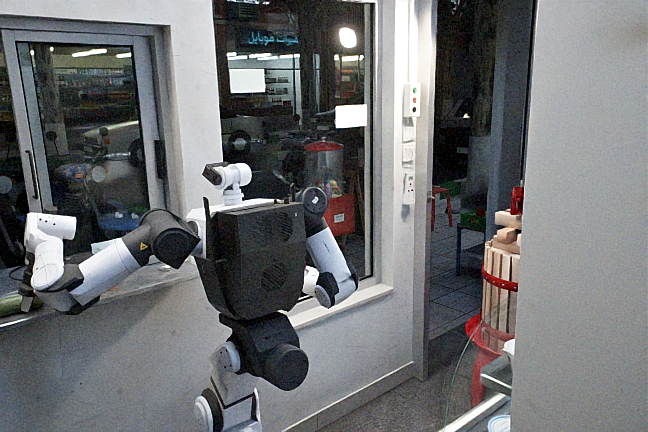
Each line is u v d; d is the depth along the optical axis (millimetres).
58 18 1582
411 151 2671
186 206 1925
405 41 2526
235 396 1683
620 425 869
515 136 3487
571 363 912
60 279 1284
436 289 4228
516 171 3523
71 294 1286
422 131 2649
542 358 951
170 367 1989
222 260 1387
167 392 1999
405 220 2743
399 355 2895
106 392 1844
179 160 1905
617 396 864
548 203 893
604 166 817
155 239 1295
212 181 1470
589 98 817
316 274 1832
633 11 756
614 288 837
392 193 2655
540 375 960
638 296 813
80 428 1807
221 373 1587
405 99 2575
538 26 858
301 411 2475
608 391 873
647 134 767
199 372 2076
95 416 1833
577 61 822
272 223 1366
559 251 893
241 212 1340
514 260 2431
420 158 2687
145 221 1383
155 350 1938
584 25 806
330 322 2505
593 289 862
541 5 849
